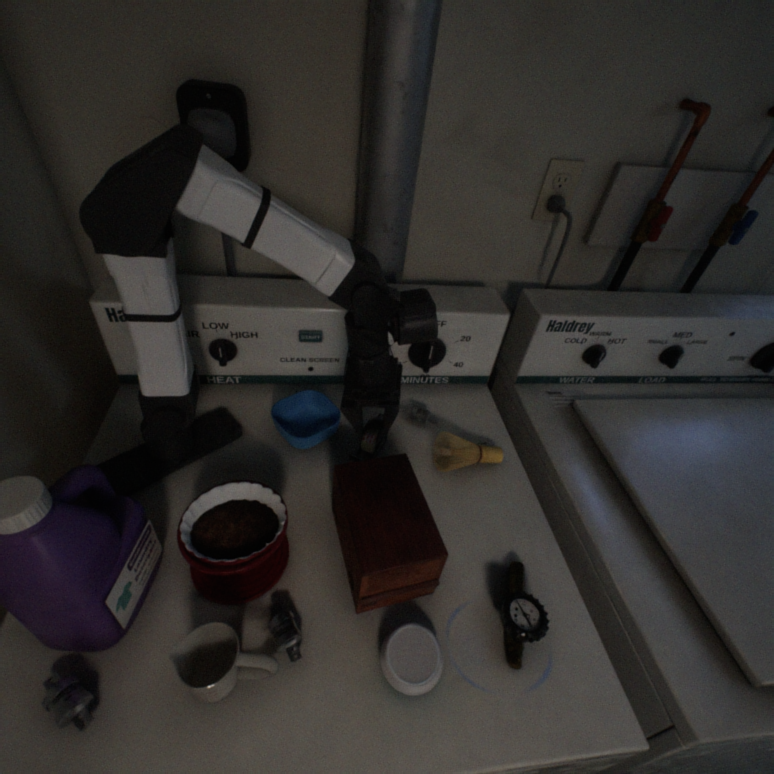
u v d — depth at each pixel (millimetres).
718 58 783
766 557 652
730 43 771
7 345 655
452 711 482
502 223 924
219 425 729
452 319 787
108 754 428
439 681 501
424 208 881
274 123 753
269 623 505
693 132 794
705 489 736
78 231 828
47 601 401
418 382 878
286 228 471
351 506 538
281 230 471
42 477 737
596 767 533
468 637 539
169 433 608
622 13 722
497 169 851
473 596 577
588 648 547
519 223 929
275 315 735
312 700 475
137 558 494
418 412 785
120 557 460
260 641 510
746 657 544
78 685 448
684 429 842
